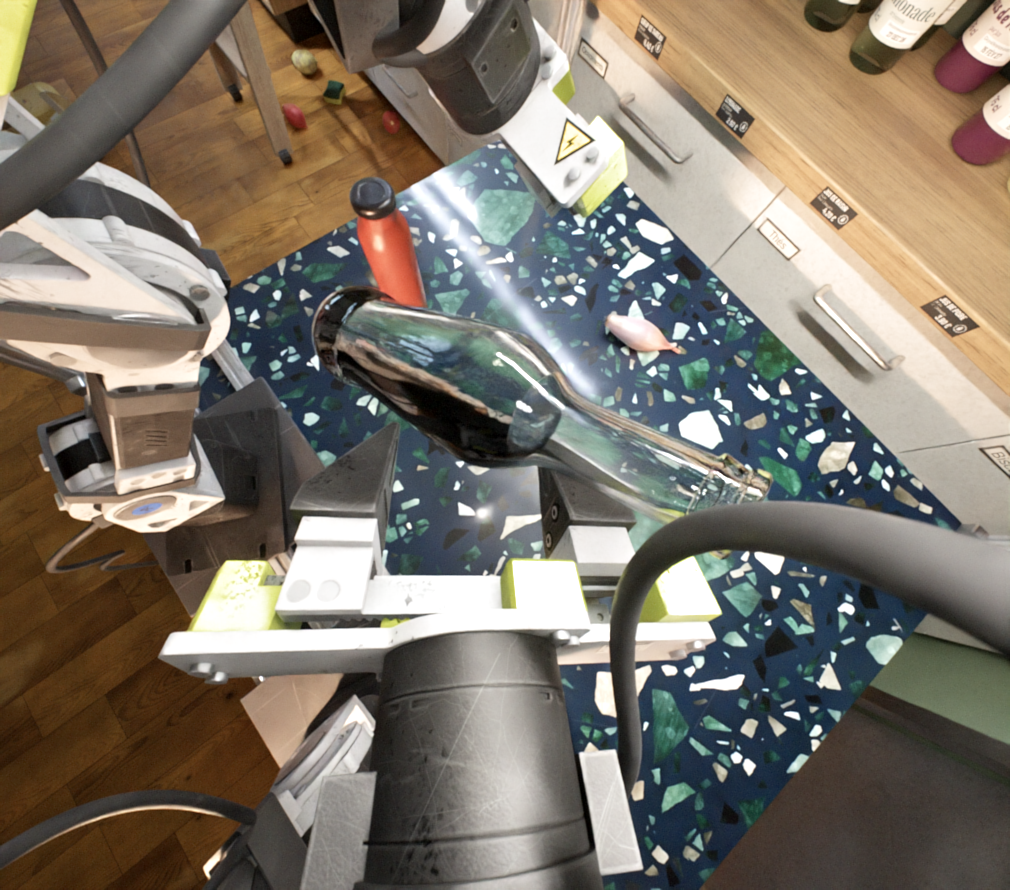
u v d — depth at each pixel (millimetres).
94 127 58
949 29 565
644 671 418
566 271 533
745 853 807
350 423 463
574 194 168
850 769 811
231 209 1338
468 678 83
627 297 529
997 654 756
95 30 1489
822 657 433
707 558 451
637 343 481
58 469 238
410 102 1254
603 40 630
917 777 730
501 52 140
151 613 1027
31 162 58
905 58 550
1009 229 485
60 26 1482
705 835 386
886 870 655
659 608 113
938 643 845
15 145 137
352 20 119
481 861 63
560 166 169
